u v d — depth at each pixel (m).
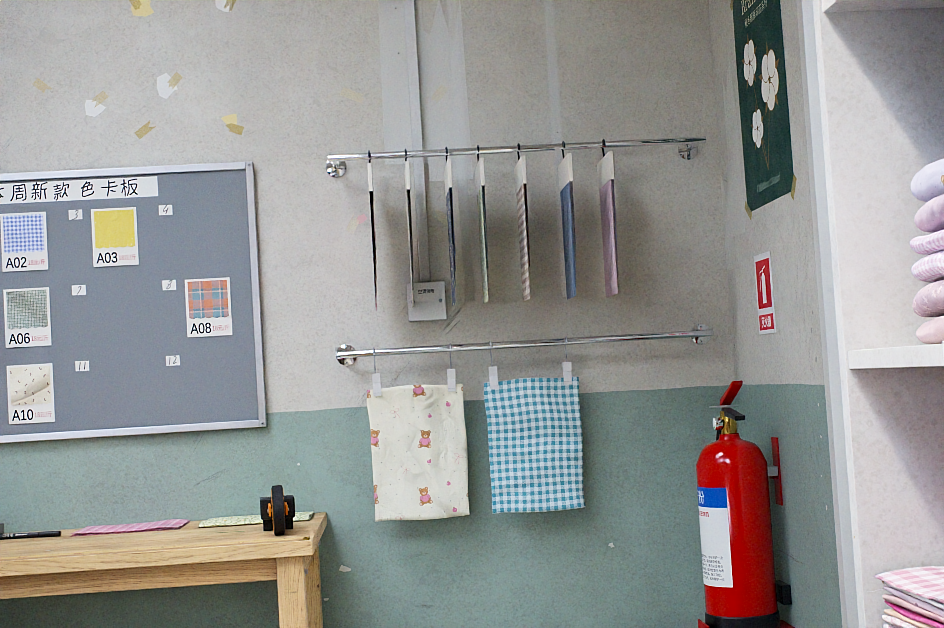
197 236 3.022
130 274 3.008
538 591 3.038
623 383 3.076
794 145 2.550
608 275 2.993
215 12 3.064
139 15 3.052
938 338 1.211
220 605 2.992
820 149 2.435
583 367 3.073
